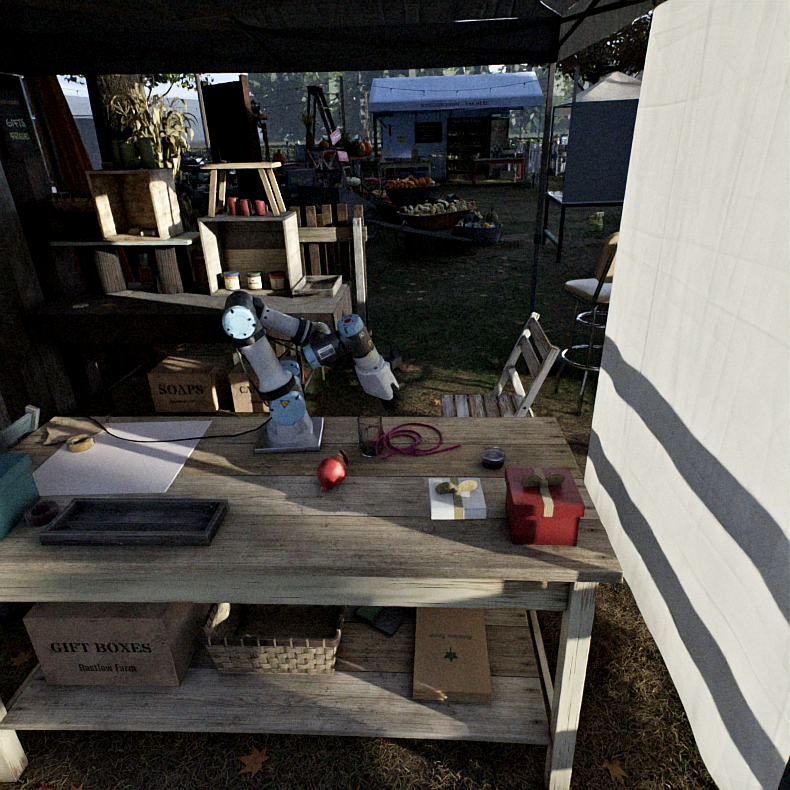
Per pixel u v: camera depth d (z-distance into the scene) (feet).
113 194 11.073
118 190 11.249
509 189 52.371
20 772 5.093
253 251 11.596
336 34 10.578
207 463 4.931
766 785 4.116
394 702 4.847
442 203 24.020
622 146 21.439
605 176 21.912
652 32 6.017
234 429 5.488
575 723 4.360
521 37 10.432
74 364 11.740
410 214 23.971
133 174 11.171
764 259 4.026
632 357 6.462
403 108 50.243
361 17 10.164
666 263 5.664
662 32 5.764
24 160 10.415
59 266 11.305
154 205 10.464
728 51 4.578
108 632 4.817
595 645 6.084
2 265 9.854
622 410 6.798
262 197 20.960
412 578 3.944
